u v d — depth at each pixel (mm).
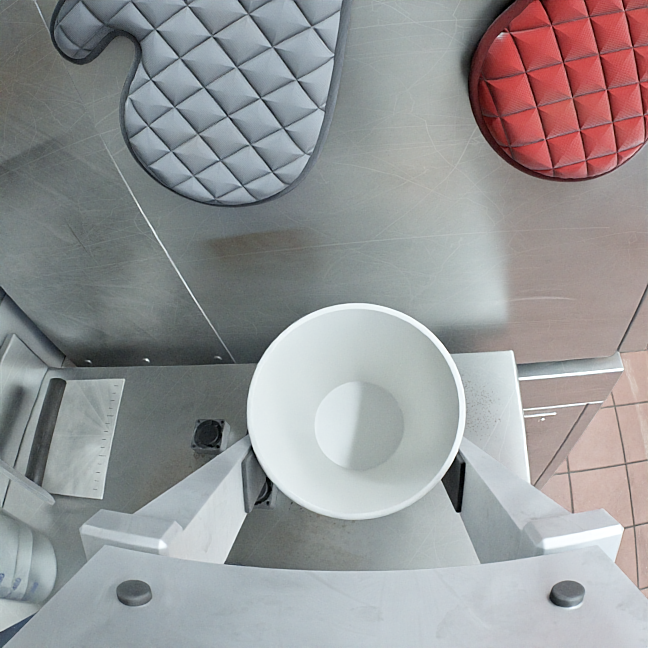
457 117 257
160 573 67
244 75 214
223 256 379
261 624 55
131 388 486
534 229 323
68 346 527
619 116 201
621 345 435
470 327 429
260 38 196
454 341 450
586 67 183
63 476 420
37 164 298
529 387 514
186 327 467
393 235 345
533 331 426
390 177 302
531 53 185
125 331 484
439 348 163
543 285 371
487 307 403
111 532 81
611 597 51
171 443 432
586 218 305
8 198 326
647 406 1167
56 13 178
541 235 326
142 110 232
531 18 171
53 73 233
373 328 186
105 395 483
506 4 189
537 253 342
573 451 1161
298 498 152
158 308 444
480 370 412
